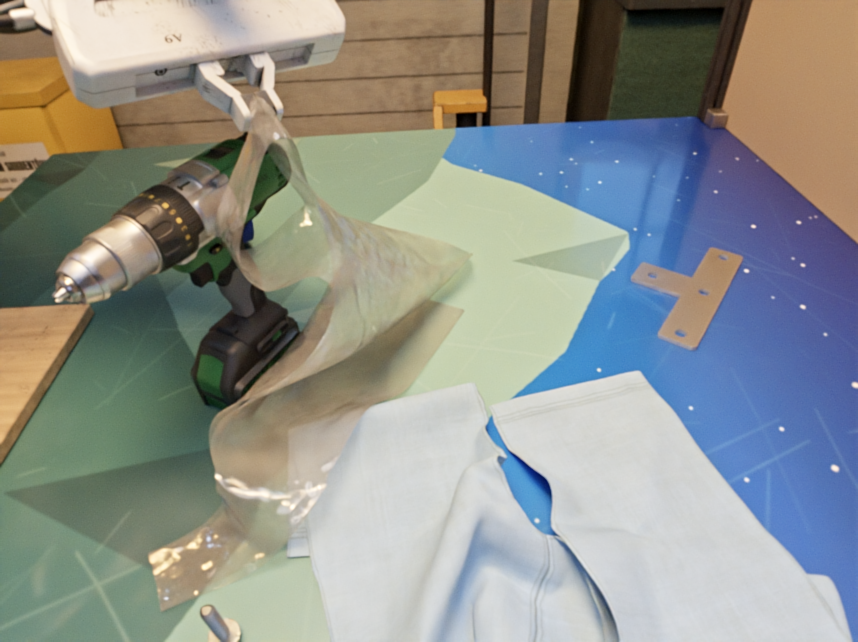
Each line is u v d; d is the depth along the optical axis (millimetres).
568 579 394
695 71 1839
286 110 2368
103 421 532
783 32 819
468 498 380
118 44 337
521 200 823
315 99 2338
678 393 529
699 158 908
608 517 430
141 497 466
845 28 698
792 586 375
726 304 625
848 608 374
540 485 460
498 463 400
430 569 360
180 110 2363
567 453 479
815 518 426
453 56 2228
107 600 401
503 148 964
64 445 511
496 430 505
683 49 1794
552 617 375
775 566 388
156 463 492
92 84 331
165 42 351
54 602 400
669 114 1935
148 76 361
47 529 446
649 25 1748
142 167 971
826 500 437
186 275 712
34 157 1951
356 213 814
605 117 1965
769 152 875
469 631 370
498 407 523
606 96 1940
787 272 665
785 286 645
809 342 573
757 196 807
